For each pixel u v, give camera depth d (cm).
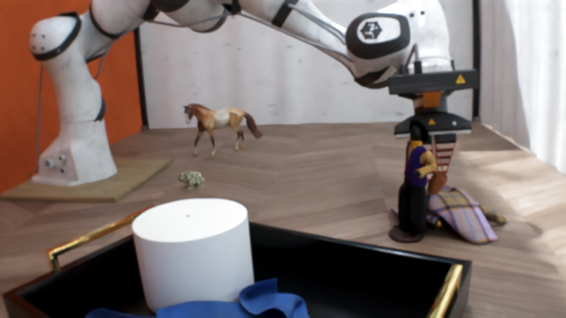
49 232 73.1
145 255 46.0
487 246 60.5
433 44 69.6
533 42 105.7
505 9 121.9
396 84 60.5
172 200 88.3
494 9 131.1
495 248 59.7
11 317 42.1
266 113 168.7
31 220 79.0
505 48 124.9
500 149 114.6
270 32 161.3
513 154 108.8
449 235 65.3
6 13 118.6
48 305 46.1
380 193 86.2
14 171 125.0
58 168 99.6
